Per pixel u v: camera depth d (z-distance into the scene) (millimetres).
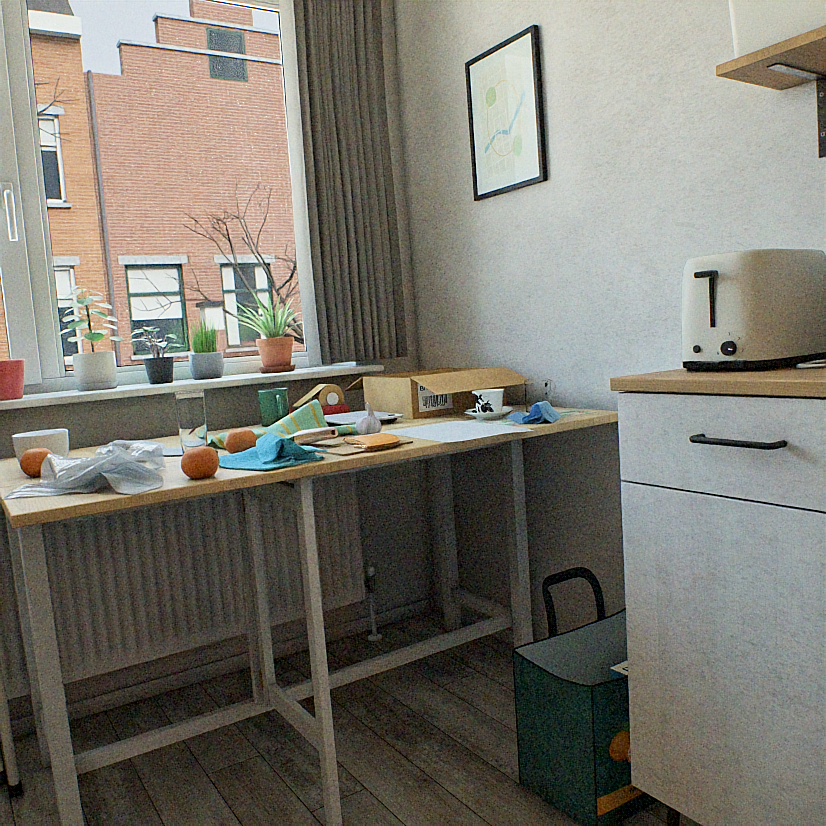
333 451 1430
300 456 1356
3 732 1629
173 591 1988
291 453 1335
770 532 1032
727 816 1145
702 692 1161
